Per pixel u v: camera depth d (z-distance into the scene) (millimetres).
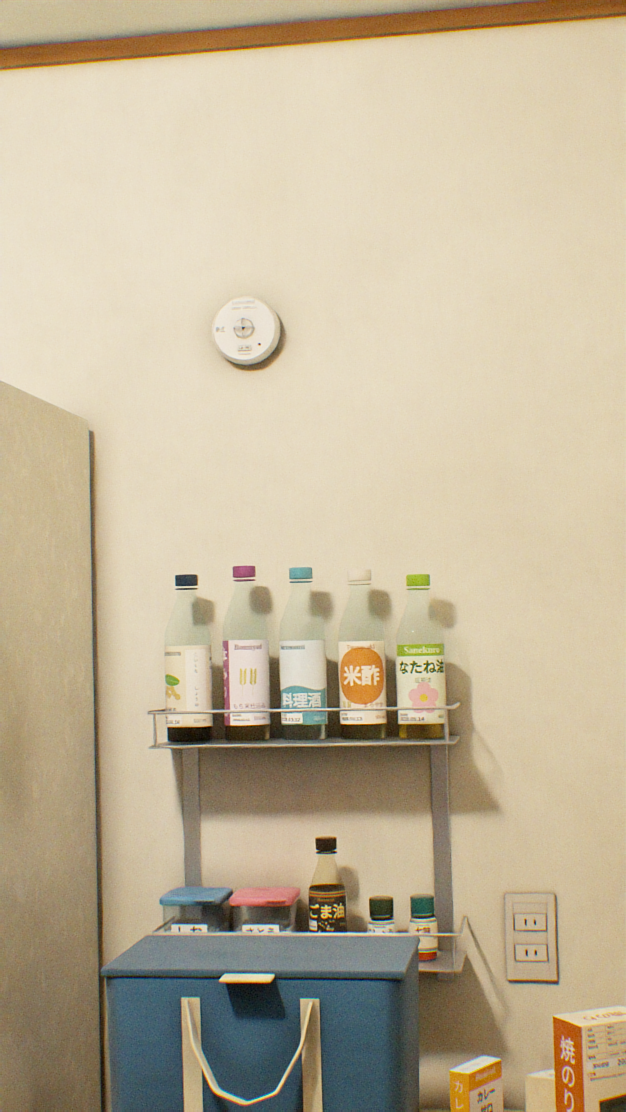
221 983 1912
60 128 2476
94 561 2432
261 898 2243
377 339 2378
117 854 2404
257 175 2421
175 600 2409
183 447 2418
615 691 2296
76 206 2465
